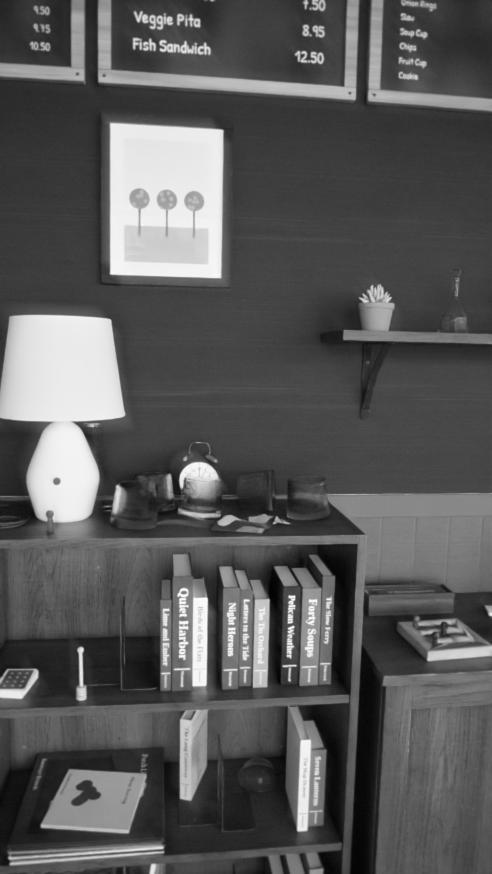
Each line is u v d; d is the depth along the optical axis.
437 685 1.260
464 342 1.395
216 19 1.429
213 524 1.331
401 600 1.525
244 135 1.478
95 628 1.561
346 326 1.563
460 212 1.562
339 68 1.474
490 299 1.598
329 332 1.475
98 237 1.467
